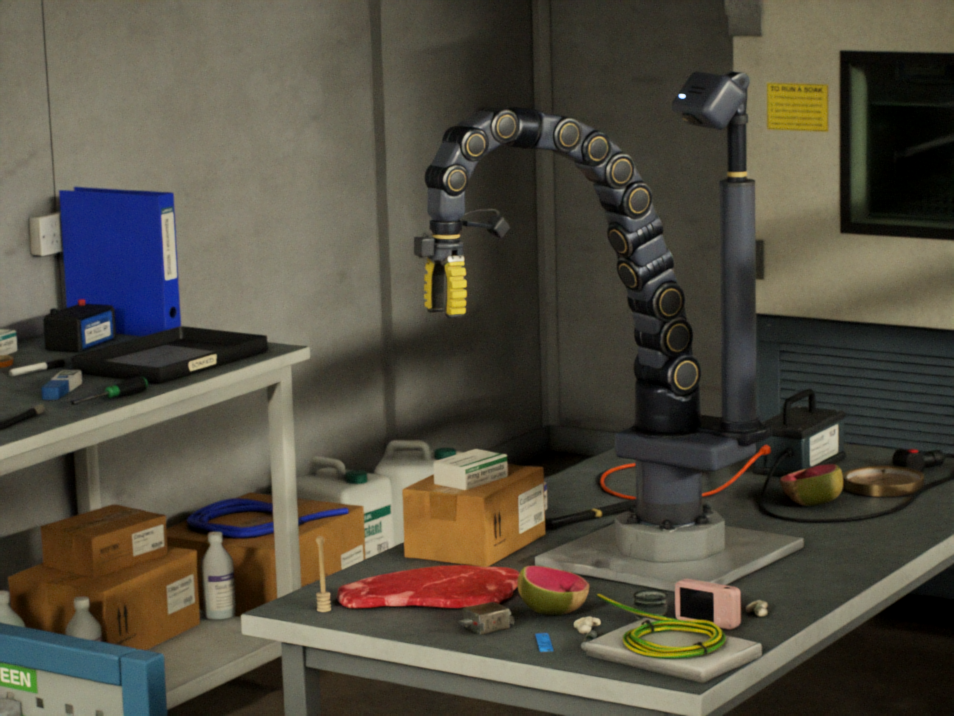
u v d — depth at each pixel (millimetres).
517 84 7512
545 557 3933
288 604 3810
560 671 3476
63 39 5886
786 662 3562
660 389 3859
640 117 7447
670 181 7434
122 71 6065
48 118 5870
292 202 6663
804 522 4125
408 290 7143
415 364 7206
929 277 5701
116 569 5609
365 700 5726
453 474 3983
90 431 5105
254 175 6520
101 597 5475
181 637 5695
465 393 7435
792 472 4386
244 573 6029
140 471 6257
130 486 6231
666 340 3843
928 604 6233
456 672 3574
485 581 3820
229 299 6483
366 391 7020
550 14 7548
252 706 5717
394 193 7043
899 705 5558
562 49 7549
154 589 5624
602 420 7728
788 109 5811
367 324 6995
